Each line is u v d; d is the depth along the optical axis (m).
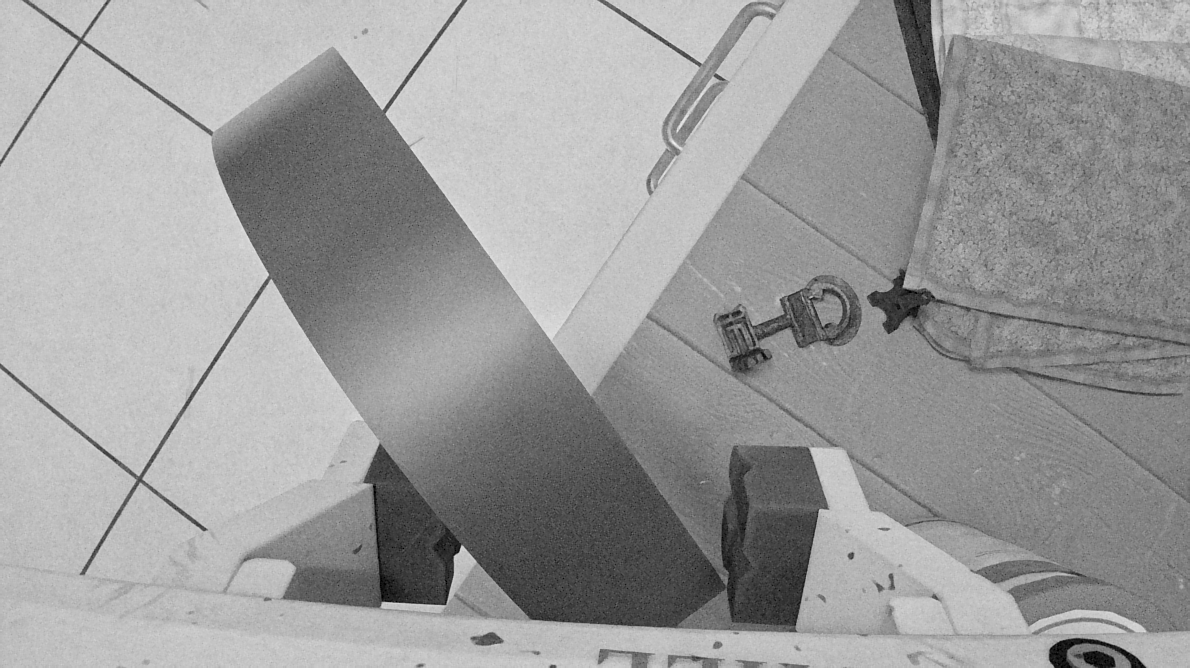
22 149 1.252
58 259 1.246
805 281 0.460
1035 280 0.420
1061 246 0.412
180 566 0.089
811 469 0.116
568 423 0.093
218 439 1.237
